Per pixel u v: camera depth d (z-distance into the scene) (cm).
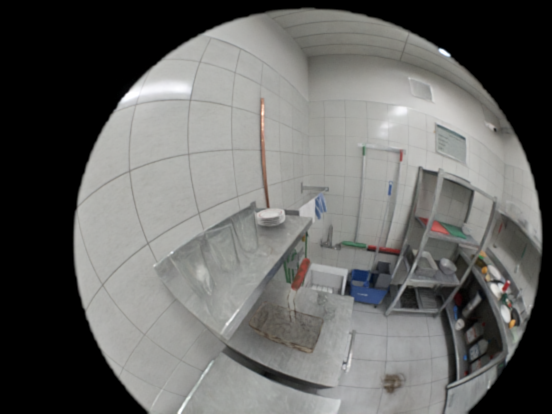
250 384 32.9
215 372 33.6
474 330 53.2
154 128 12.6
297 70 58.8
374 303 150.2
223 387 28.6
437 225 95.0
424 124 70.7
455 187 85.9
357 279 172.6
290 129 80.9
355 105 86.0
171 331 25.8
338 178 129.0
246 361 67.1
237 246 39.0
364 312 150.5
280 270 105.9
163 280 24.2
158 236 24.6
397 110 74.6
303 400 29.0
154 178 19.6
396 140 91.7
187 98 16.1
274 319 59.0
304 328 55.3
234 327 19.9
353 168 119.6
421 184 102.3
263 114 49.5
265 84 42.1
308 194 142.3
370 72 57.7
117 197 9.7
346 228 152.3
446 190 92.6
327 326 55.9
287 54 38.3
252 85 35.8
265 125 56.7
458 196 88.1
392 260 151.7
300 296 71.3
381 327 129.4
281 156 79.5
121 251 12.8
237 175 50.8
